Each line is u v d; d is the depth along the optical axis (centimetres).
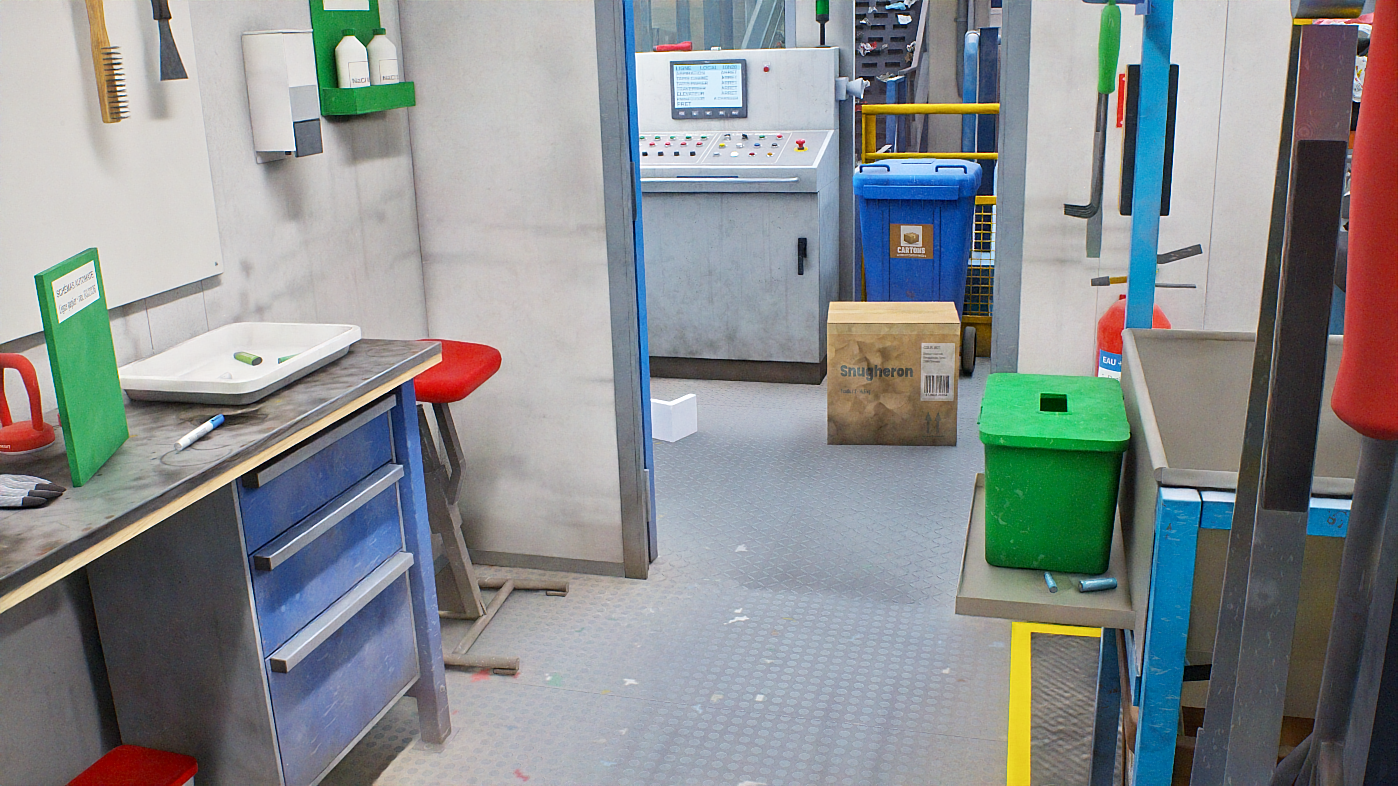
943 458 418.5
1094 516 158.1
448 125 311.2
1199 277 271.6
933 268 479.0
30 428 180.2
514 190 311.4
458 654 288.6
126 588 201.8
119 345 216.9
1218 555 134.8
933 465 412.3
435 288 325.8
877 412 430.4
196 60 232.8
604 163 302.2
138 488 163.6
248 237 251.9
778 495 390.7
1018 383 179.3
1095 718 211.2
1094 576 160.7
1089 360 283.7
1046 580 158.6
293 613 206.9
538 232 312.9
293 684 207.7
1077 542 159.9
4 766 194.5
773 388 506.7
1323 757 32.9
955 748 250.3
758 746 253.8
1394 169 27.8
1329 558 131.3
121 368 206.7
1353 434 180.8
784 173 480.3
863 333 422.8
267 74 246.1
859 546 350.2
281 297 264.3
